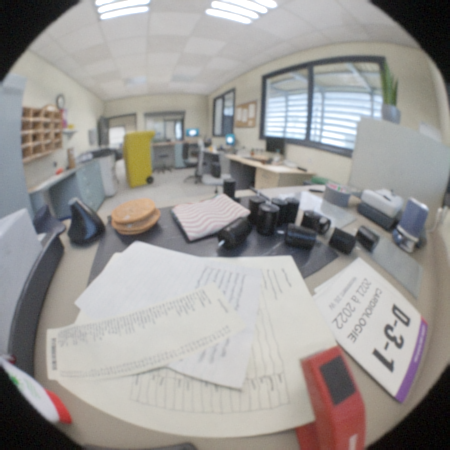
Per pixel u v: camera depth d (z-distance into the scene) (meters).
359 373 0.071
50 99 0.822
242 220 0.254
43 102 0.693
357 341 0.102
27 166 0.772
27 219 0.103
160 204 0.394
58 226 0.248
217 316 0.148
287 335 0.125
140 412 0.053
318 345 0.106
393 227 0.341
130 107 3.834
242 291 0.177
